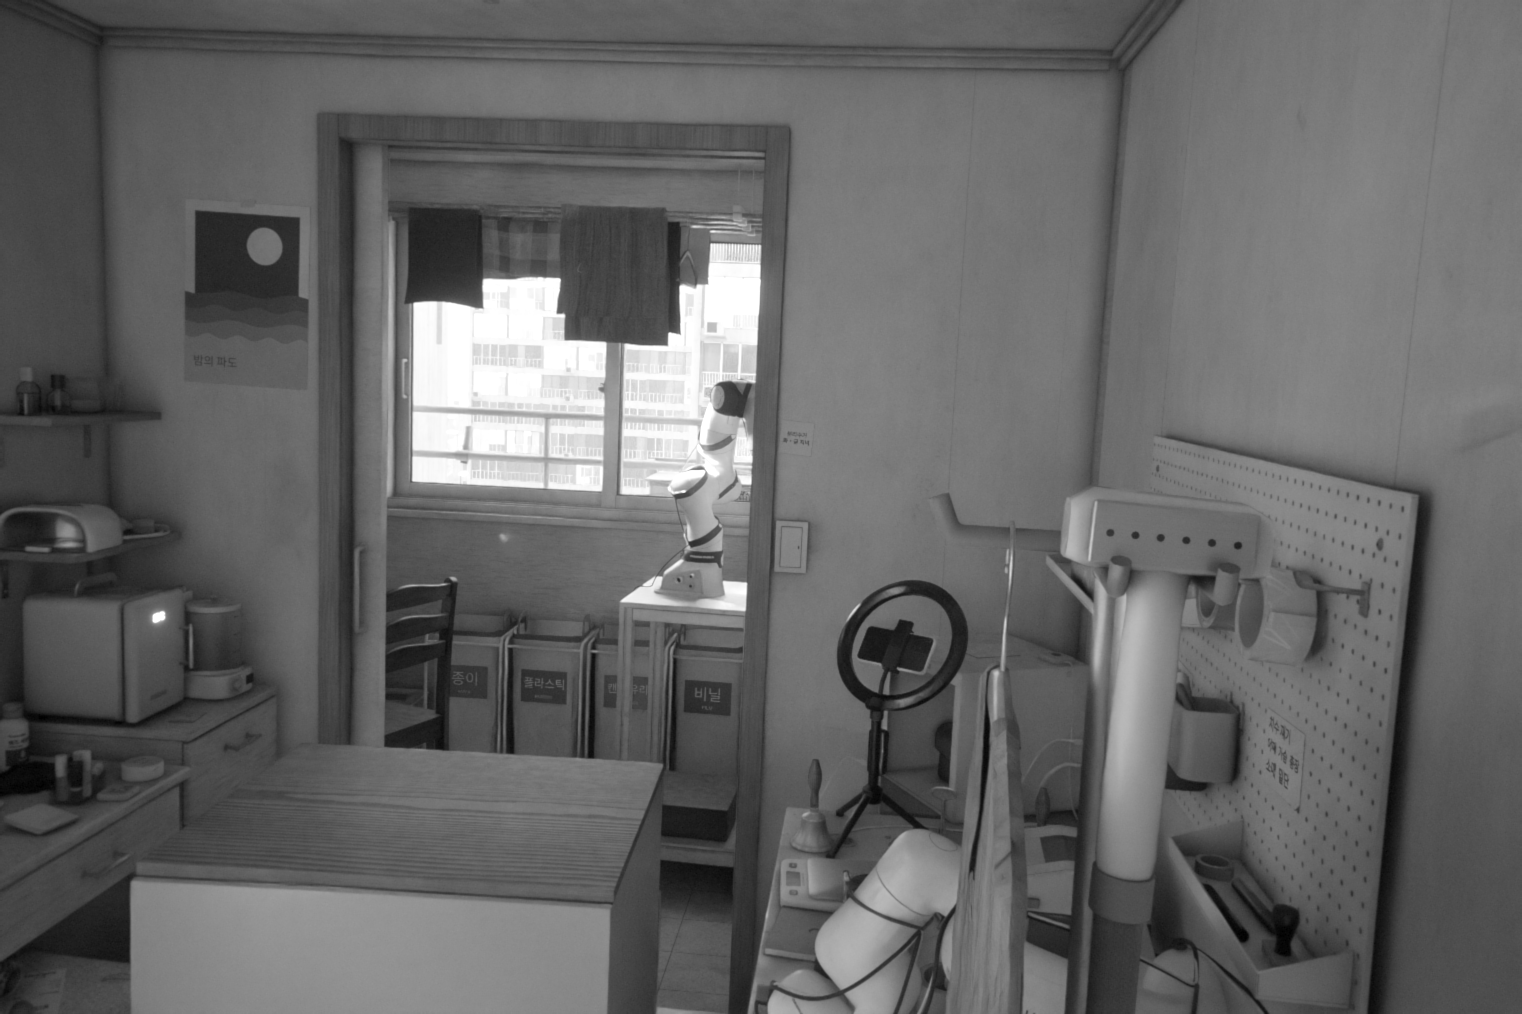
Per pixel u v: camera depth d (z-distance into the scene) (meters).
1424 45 1.165
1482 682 0.990
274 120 2.806
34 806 2.229
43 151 2.661
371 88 2.776
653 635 4.065
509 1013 1.927
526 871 1.970
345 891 1.923
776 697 2.846
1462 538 1.034
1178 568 0.642
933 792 2.295
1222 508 0.647
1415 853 1.090
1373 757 1.137
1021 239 2.675
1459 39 1.096
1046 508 2.736
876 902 1.308
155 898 1.938
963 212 2.680
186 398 2.903
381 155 2.849
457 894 1.923
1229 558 0.637
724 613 3.592
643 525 4.555
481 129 2.752
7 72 2.546
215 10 2.597
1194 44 2.025
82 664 2.563
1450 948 1.023
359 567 2.969
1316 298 1.399
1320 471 1.356
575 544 4.601
